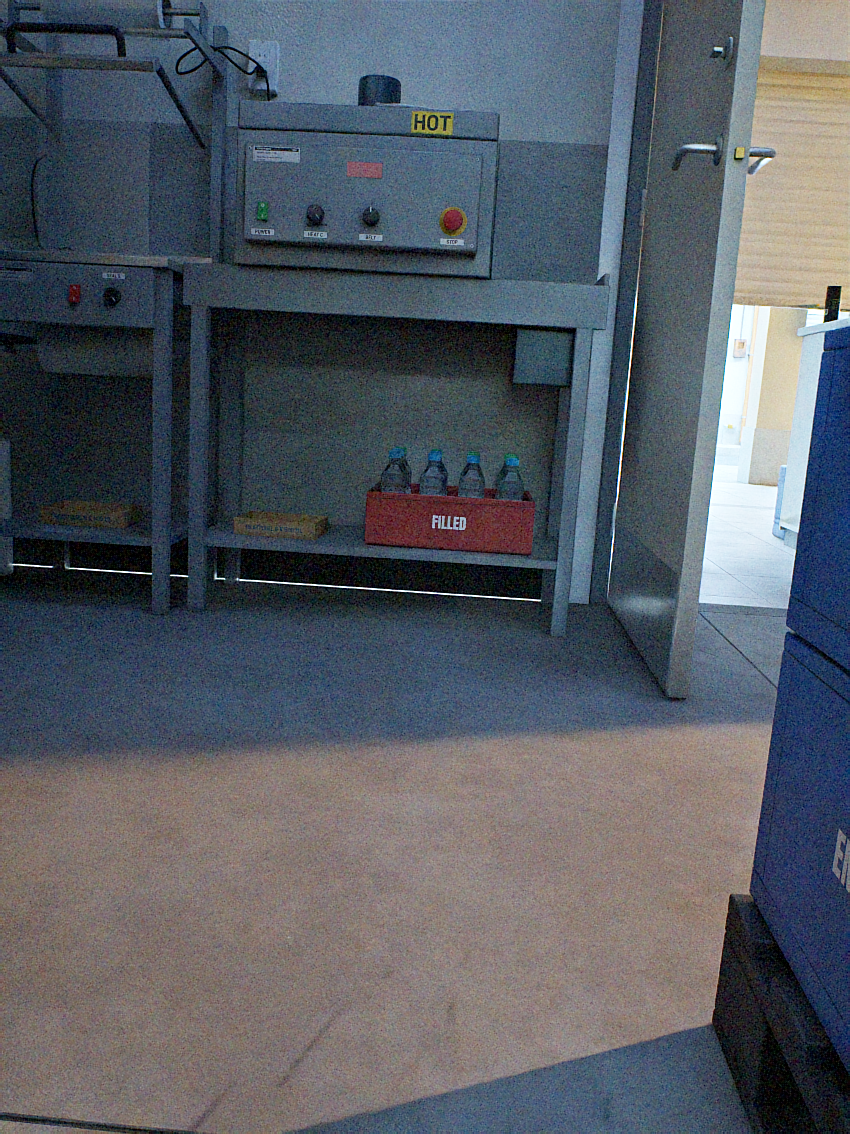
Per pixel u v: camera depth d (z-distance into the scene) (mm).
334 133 1997
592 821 1228
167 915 950
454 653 1995
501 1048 784
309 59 2347
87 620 2077
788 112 5062
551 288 2060
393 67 2342
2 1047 746
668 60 2166
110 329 2211
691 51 1910
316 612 2284
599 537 2540
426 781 1324
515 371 2166
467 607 2440
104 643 1907
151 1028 781
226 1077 731
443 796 1277
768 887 754
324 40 2337
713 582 3019
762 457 7384
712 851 1163
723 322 1618
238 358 2427
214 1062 747
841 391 672
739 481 7678
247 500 2568
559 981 881
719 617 2504
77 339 2187
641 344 2292
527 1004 845
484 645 2075
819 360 3682
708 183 1689
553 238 2403
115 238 2453
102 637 1950
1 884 987
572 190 2379
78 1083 714
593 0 2292
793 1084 709
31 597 2257
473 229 1973
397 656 1946
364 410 2507
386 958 901
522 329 2147
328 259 2046
